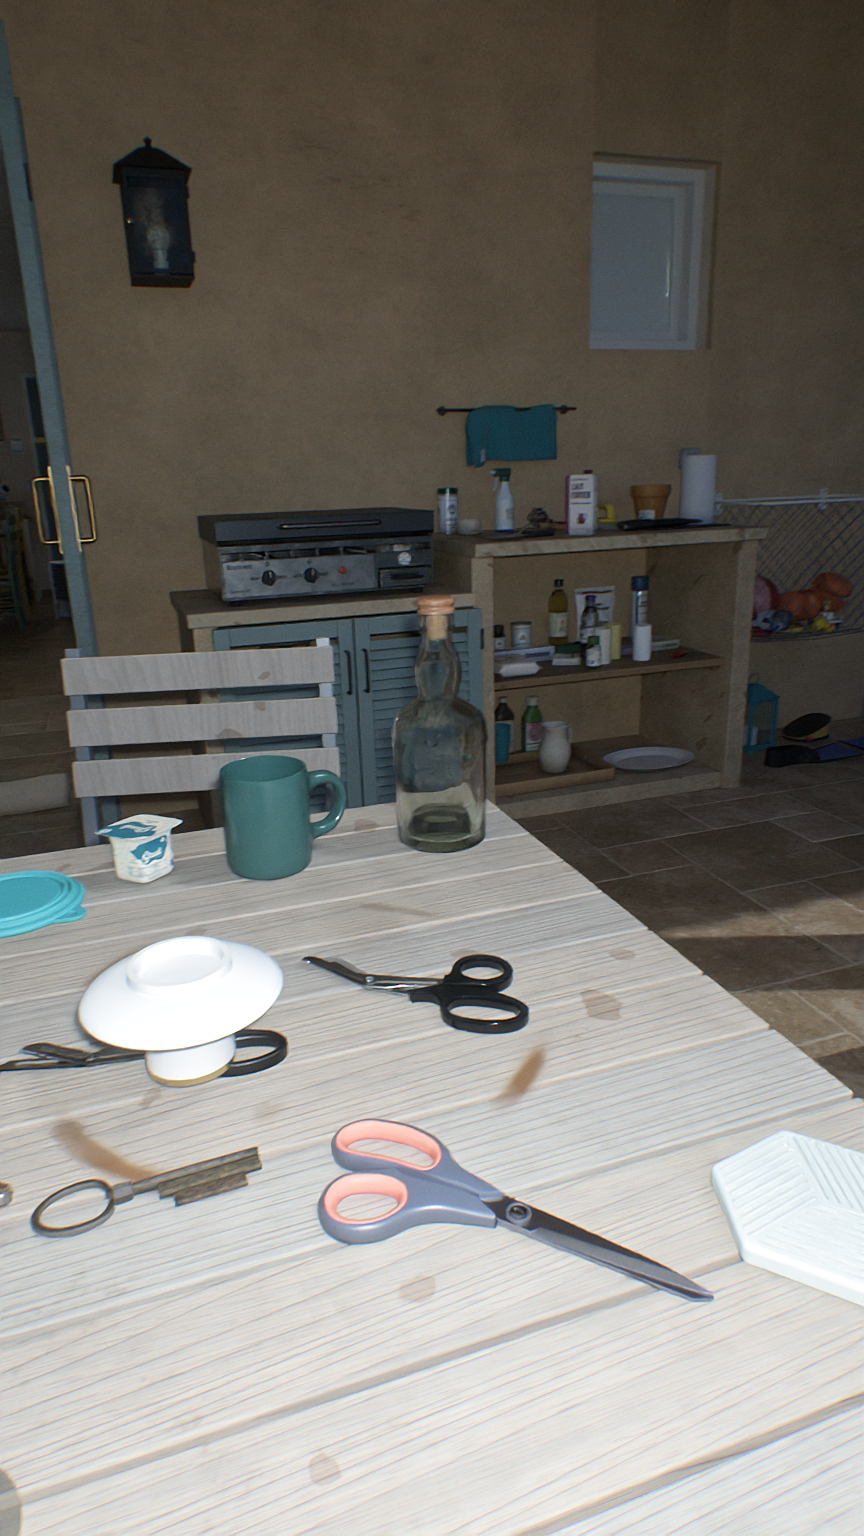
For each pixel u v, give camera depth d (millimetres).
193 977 579
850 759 3579
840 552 3870
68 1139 546
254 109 2743
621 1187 496
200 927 800
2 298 7268
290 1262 456
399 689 2785
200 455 2962
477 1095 573
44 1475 362
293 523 2544
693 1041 619
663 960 721
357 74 2804
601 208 3311
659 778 3249
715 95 3170
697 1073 587
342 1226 462
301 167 2826
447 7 2832
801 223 3402
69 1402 390
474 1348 413
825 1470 354
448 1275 446
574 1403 383
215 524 2520
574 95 3022
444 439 3201
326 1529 340
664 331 3516
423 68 2858
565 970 712
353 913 816
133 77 2626
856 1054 1811
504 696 3486
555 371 3260
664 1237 463
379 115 2855
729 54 3146
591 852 2800
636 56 3051
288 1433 375
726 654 3184
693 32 3088
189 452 2949
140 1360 408
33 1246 471
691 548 3294
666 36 3063
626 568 3568
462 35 2867
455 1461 362
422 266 3019
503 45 2912
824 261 3475
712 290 3372
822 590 3758
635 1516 341
